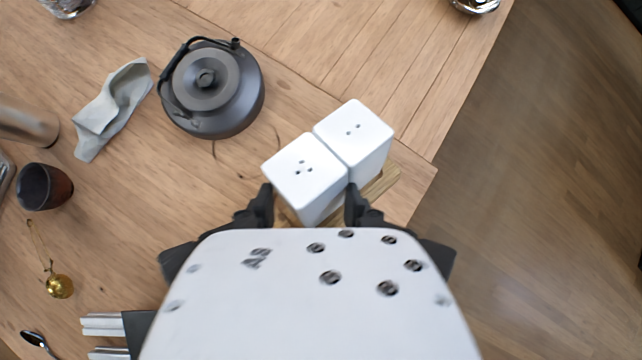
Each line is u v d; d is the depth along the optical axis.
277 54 0.467
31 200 0.309
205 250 0.098
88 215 0.364
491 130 1.475
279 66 0.415
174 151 0.388
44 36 0.365
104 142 0.364
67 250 0.355
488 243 1.428
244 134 0.402
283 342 0.059
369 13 0.494
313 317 0.066
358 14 0.491
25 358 0.325
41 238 0.349
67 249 0.355
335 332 0.062
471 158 1.446
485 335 1.394
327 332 0.062
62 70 0.369
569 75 1.600
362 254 0.096
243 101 0.365
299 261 0.090
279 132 0.408
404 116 0.488
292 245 0.101
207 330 0.062
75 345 0.344
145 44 0.391
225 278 0.081
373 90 0.484
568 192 1.527
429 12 0.511
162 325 0.064
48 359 0.333
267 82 0.411
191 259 0.092
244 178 0.398
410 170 0.430
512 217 1.458
